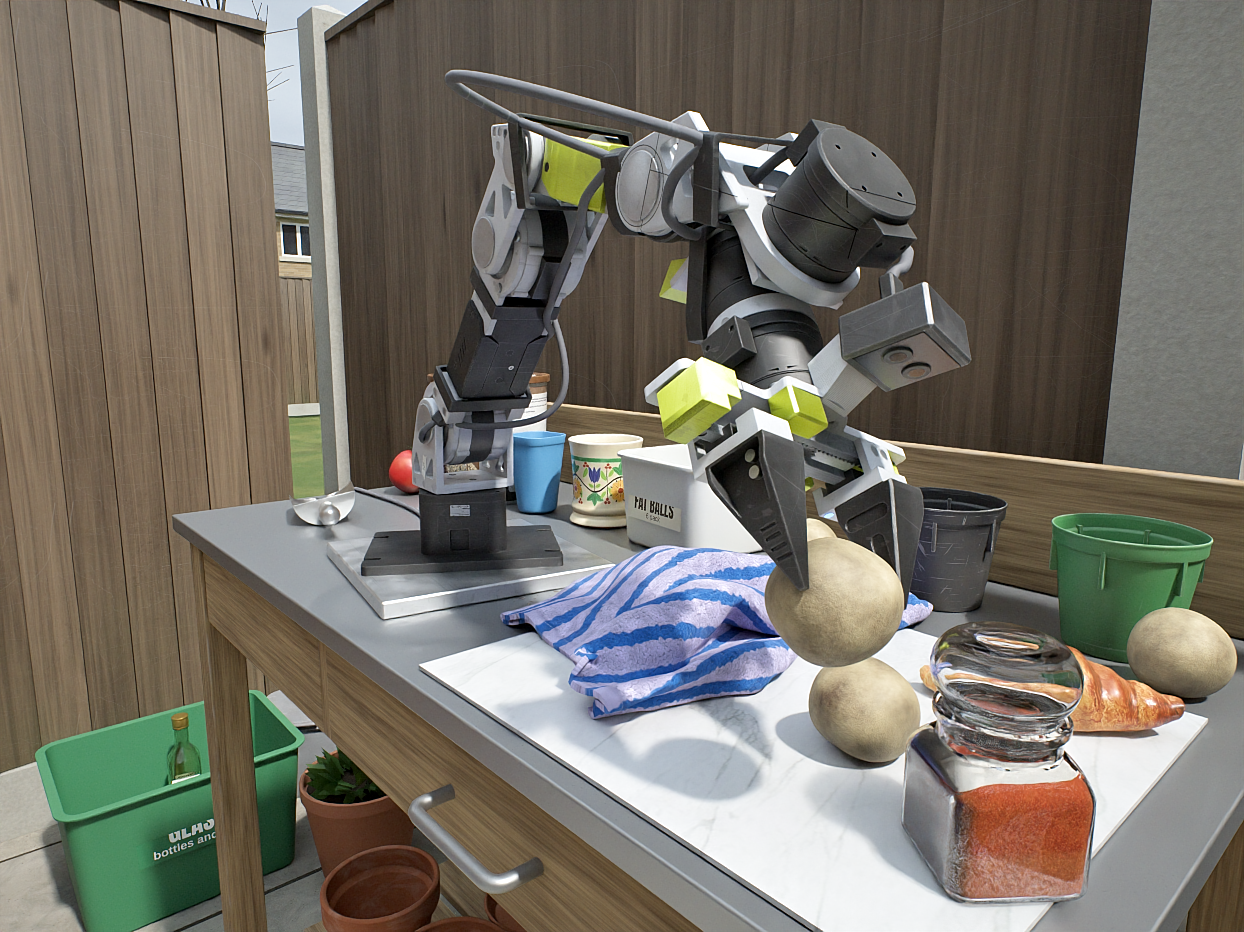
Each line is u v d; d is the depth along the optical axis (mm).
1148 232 676
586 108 373
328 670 684
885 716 403
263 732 1784
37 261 1644
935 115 844
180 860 1491
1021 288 788
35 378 1663
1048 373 782
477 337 639
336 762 1636
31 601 1702
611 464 924
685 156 387
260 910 1085
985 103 801
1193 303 657
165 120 1758
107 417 1760
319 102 1929
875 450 397
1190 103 645
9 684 1699
